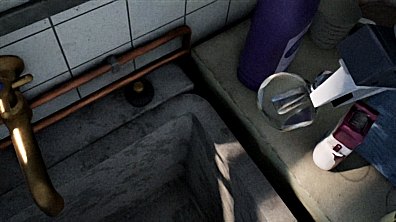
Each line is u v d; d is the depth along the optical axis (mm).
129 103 600
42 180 349
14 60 436
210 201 689
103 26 499
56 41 465
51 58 481
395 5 741
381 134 540
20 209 488
